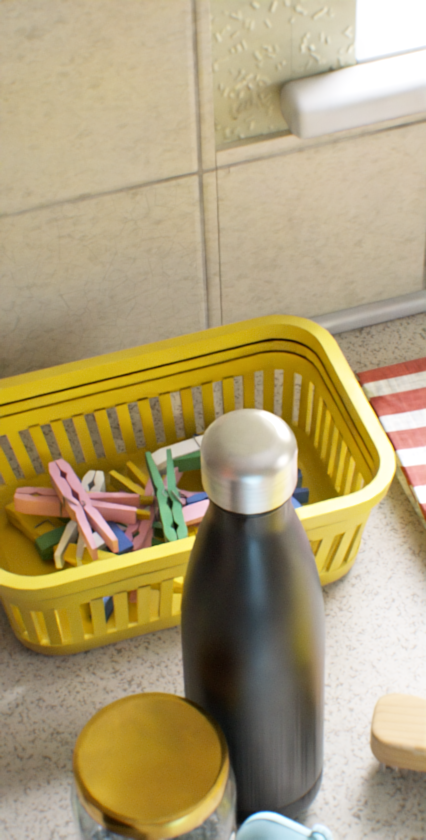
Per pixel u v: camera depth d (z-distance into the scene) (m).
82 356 1.231
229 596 0.888
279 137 1.163
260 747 0.955
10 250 1.155
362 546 1.151
